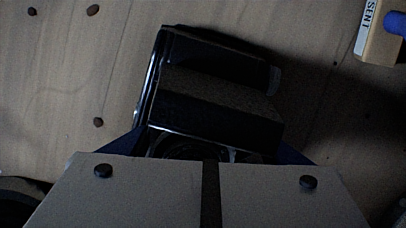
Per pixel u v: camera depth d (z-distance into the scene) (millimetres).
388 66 202
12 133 230
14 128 228
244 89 167
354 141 249
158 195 89
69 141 235
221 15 202
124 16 199
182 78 149
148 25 202
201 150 167
